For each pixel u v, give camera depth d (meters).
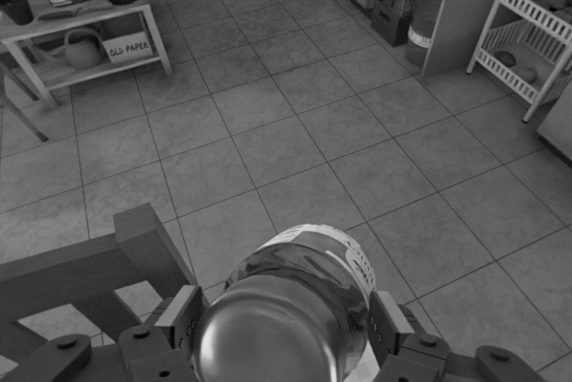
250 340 0.135
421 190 1.496
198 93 1.893
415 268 1.303
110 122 1.789
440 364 0.101
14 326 0.399
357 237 1.382
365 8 2.121
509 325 1.181
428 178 1.530
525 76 1.654
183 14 2.347
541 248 1.332
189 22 2.290
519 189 1.484
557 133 1.469
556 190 1.475
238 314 0.135
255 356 0.135
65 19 1.632
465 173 1.539
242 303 0.134
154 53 1.904
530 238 1.356
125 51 1.826
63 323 1.232
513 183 1.502
